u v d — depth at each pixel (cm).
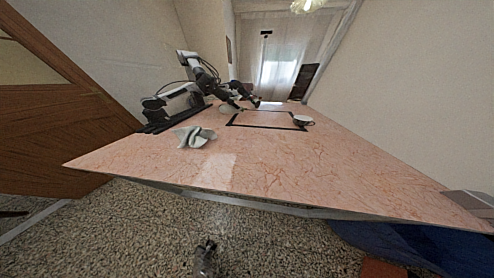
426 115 26.8
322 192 21.4
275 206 65.2
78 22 76.4
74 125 73.5
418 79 29.1
